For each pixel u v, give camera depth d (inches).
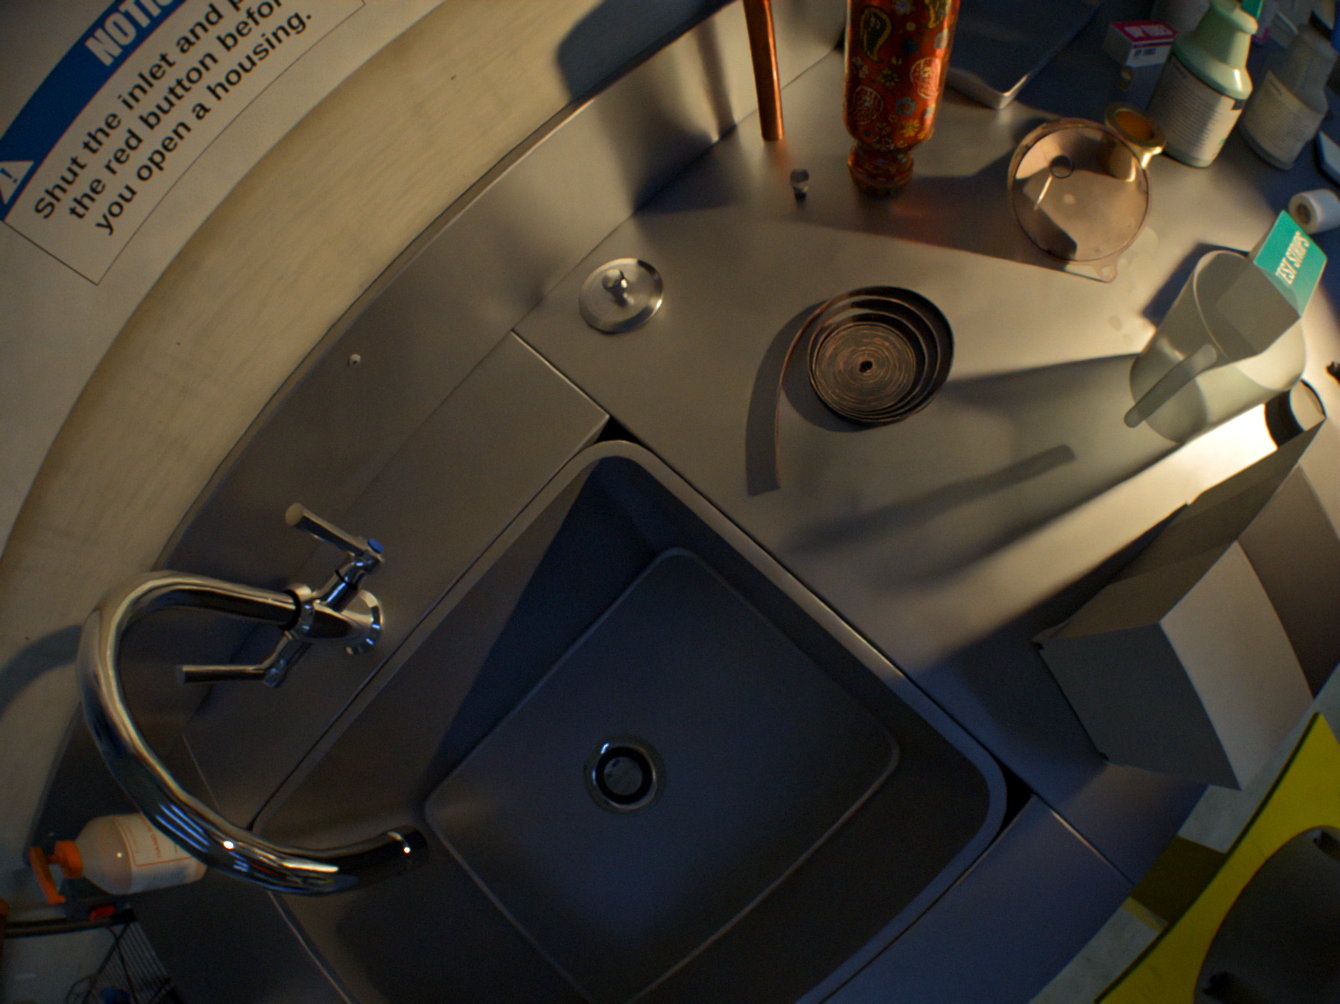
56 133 5.84
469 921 21.94
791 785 23.25
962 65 18.81
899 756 22.46
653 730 25.09
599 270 19.14
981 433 15.31
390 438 18.56
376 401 17.09
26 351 7.77
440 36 11.18
